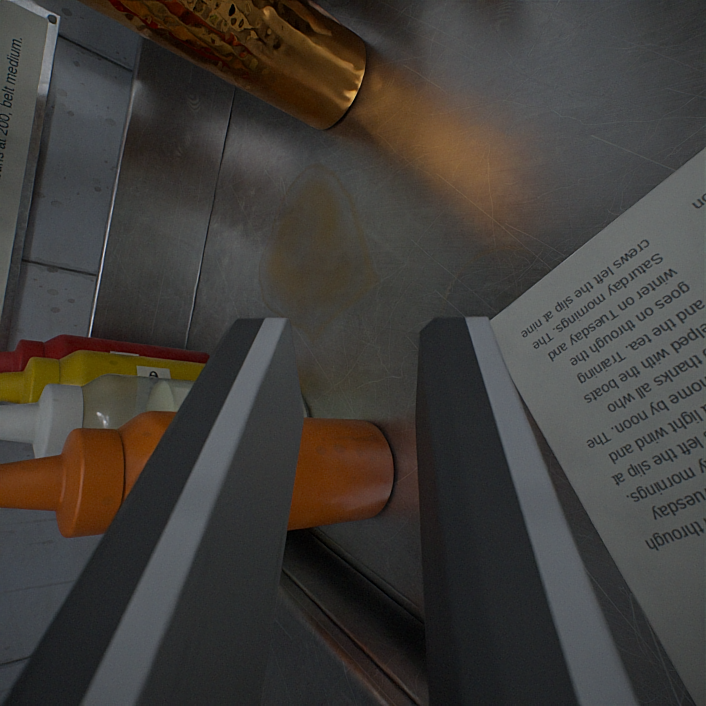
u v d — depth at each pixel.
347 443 0.254
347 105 0.342
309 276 0.359
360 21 0.348
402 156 0.297
